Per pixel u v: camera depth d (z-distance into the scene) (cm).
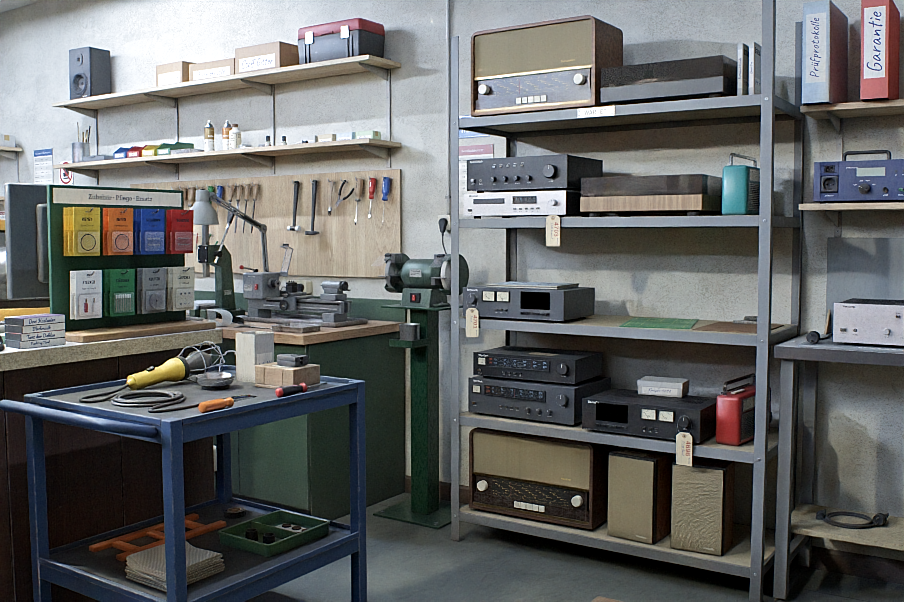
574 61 321.6
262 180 462.5
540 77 329.9
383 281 425.3
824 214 314.7
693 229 341.4
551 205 324.6
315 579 315.1
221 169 482.1
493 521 345.6
